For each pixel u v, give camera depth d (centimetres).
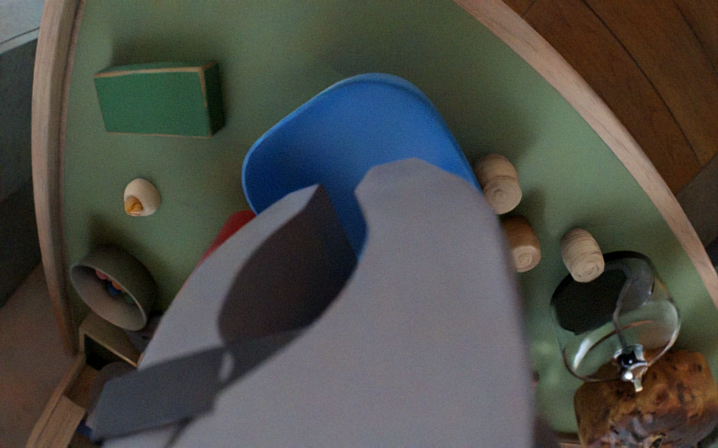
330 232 11.4
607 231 19.7
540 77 15.3
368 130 18.0
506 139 17.5
